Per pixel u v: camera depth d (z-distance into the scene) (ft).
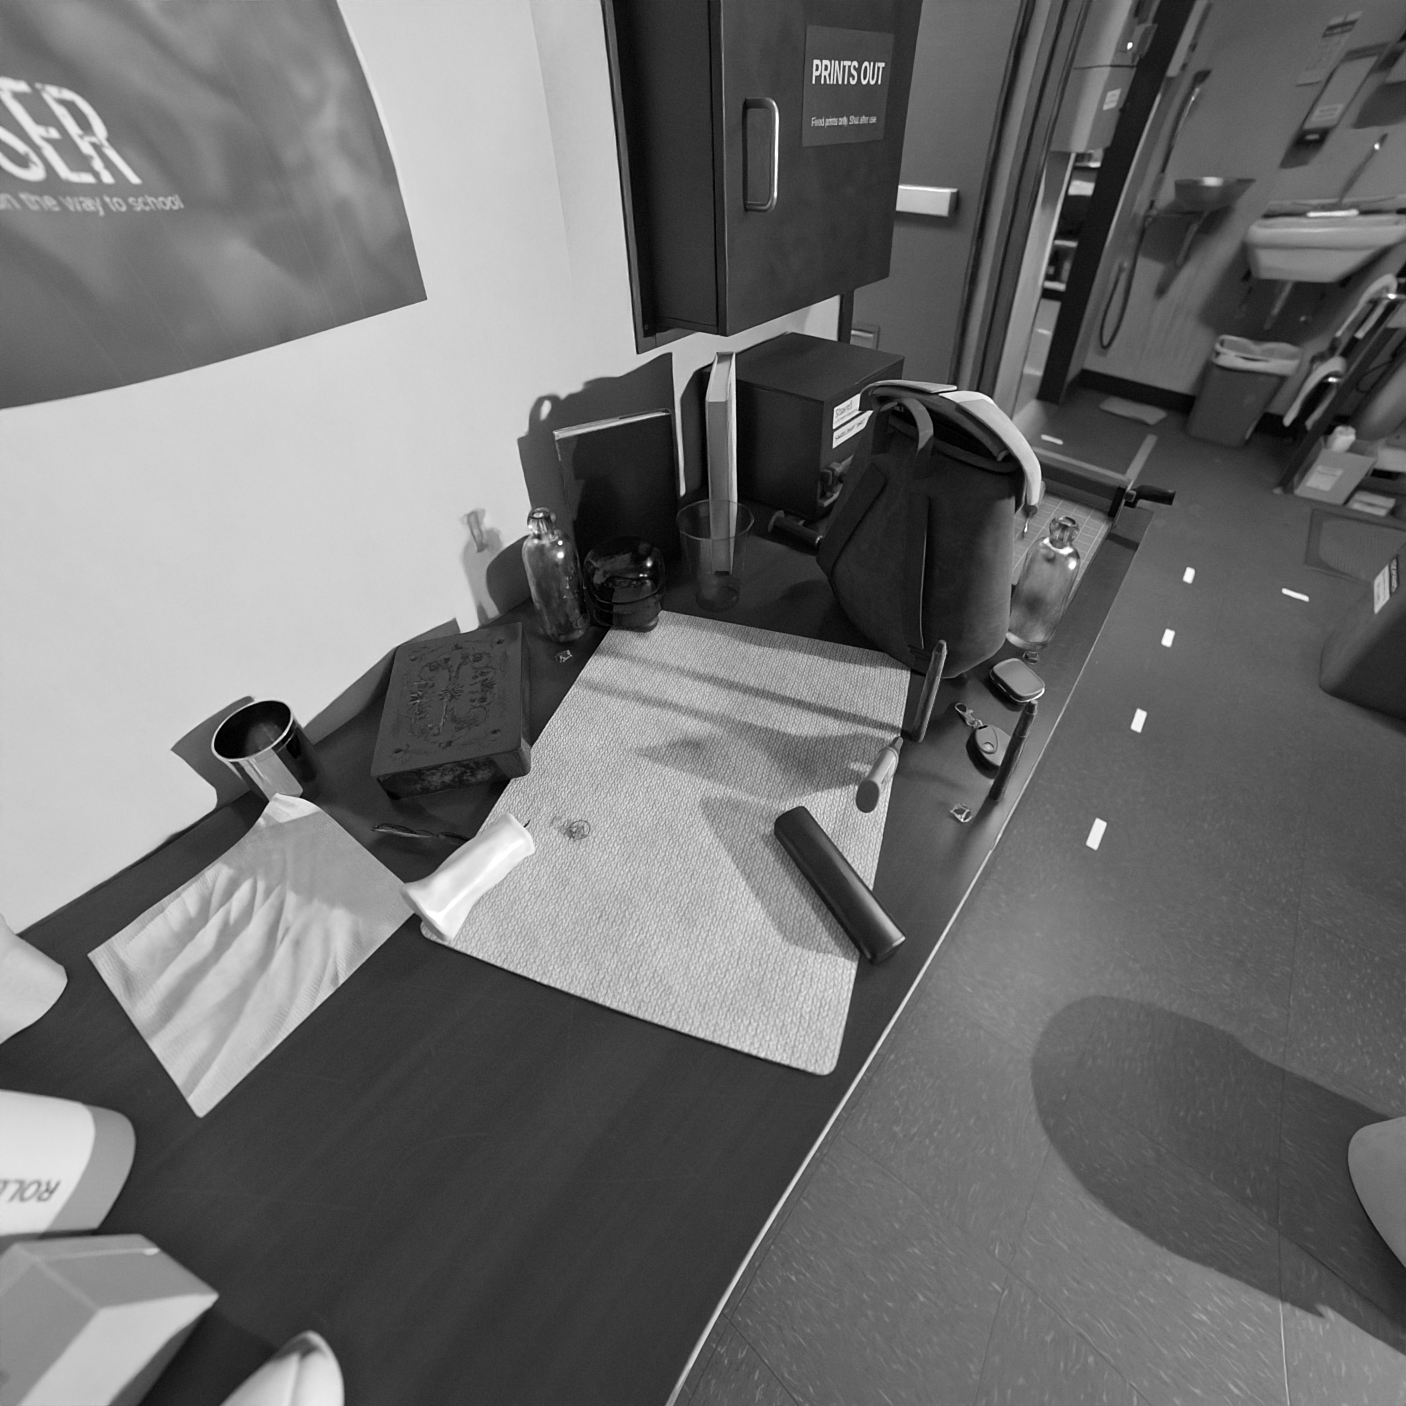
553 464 2.729
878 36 2.507
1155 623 6.423
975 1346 2.753
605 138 2.211
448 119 1.793
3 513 1.427
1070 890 4.372
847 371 3.107
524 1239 1.277
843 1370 2.708
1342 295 8.567
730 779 2.152
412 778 2.057
